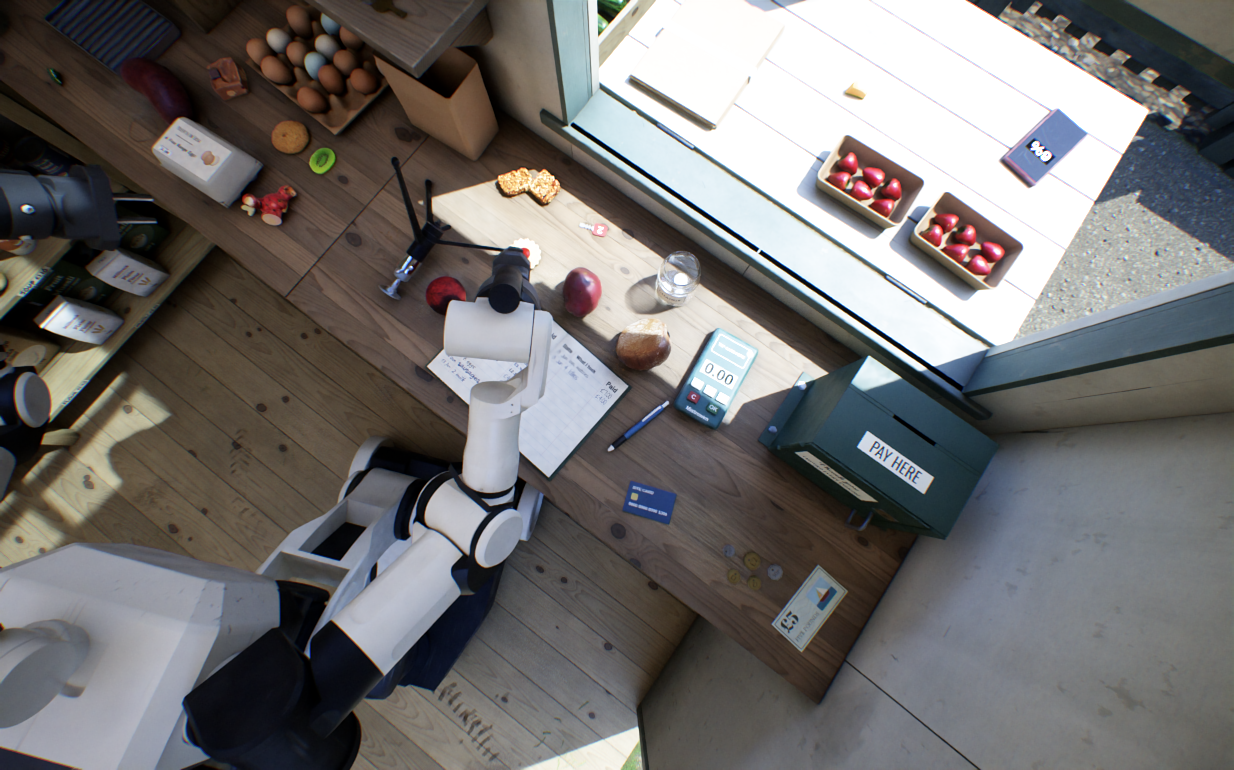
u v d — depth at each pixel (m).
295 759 0.523
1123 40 1.993
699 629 1.628
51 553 0.583
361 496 1.142
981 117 0.964
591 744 1.660
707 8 0.974
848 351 0.983
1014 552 0.711
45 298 1.572
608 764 1.650
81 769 0.495
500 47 0.870
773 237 0.915
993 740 0.571
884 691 0.763
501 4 0.771
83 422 1.811
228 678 0.534
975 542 0.790
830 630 0.894
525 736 1.660
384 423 1.830
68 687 0.516
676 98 0.938
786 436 0.889
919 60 0.983
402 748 1.647
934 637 0.742
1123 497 0.617
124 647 0.531
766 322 0.991
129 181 1.452
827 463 0.769
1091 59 2.155
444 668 1.534
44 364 1.680
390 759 1.641
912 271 0.907
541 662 1.700
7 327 1.585
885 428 0.747
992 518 0.790
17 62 1.060
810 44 0.986
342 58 1.011
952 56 0.986
